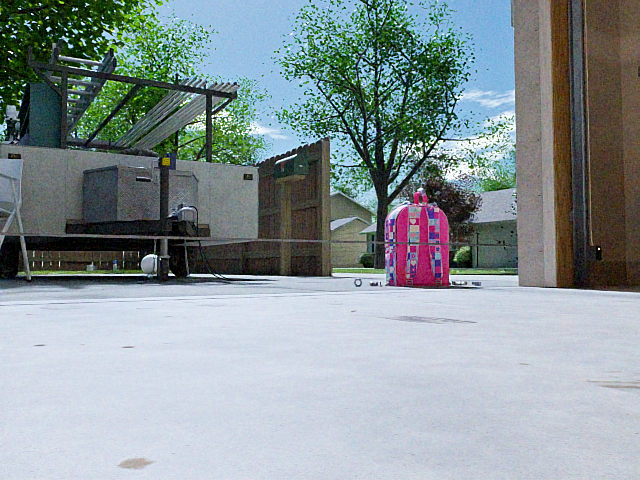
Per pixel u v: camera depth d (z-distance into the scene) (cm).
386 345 71.1
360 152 2832.3
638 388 45.6
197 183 476.1
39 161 421.2
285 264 626.2
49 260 1087.5
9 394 44.2
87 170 429.3
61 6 921.9
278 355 63.3
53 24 1041.2
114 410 39.1
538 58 271.4
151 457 29.4
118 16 947.2
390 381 48.7
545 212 264.8
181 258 623.9
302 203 658.6
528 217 274.4
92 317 112.8
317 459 29.0
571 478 26.3
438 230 291.1
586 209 256.2
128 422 36.1
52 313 123.1
